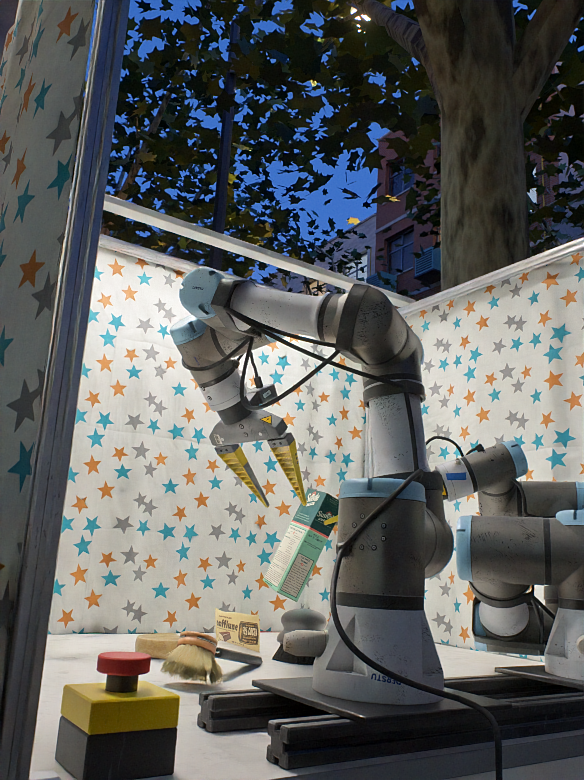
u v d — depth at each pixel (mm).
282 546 1155
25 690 428
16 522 458
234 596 1524
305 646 670
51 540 447
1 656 436
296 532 1134
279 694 663
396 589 663
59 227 500
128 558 1402
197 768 522
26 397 482
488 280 1541
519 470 1118
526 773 669
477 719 648
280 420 1033
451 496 1117
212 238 1451
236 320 865
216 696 642
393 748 588
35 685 428
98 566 1388
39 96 572
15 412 486
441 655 1306
